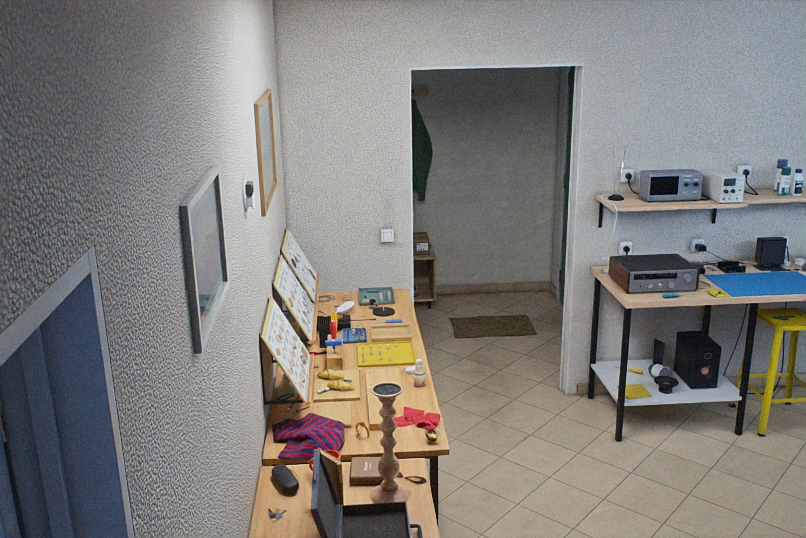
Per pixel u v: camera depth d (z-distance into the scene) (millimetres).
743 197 4490
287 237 4312
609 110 4493
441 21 4284
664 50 4414
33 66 896
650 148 4576
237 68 2665
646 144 4567
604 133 4531
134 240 1294
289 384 3439
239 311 2490
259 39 3432
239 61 2725
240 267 2552
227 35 2457
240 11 2805
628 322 4256
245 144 2804
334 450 2795
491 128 6441
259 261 3105
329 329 3870
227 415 2176
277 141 4165
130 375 1240
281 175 4343
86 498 1171
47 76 938
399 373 3547
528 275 6844
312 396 3382
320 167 4474
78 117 1042
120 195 1223
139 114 1356
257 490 2724
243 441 2469
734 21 4394
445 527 3760
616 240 4729
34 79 898
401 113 4415
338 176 4496
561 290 6557
